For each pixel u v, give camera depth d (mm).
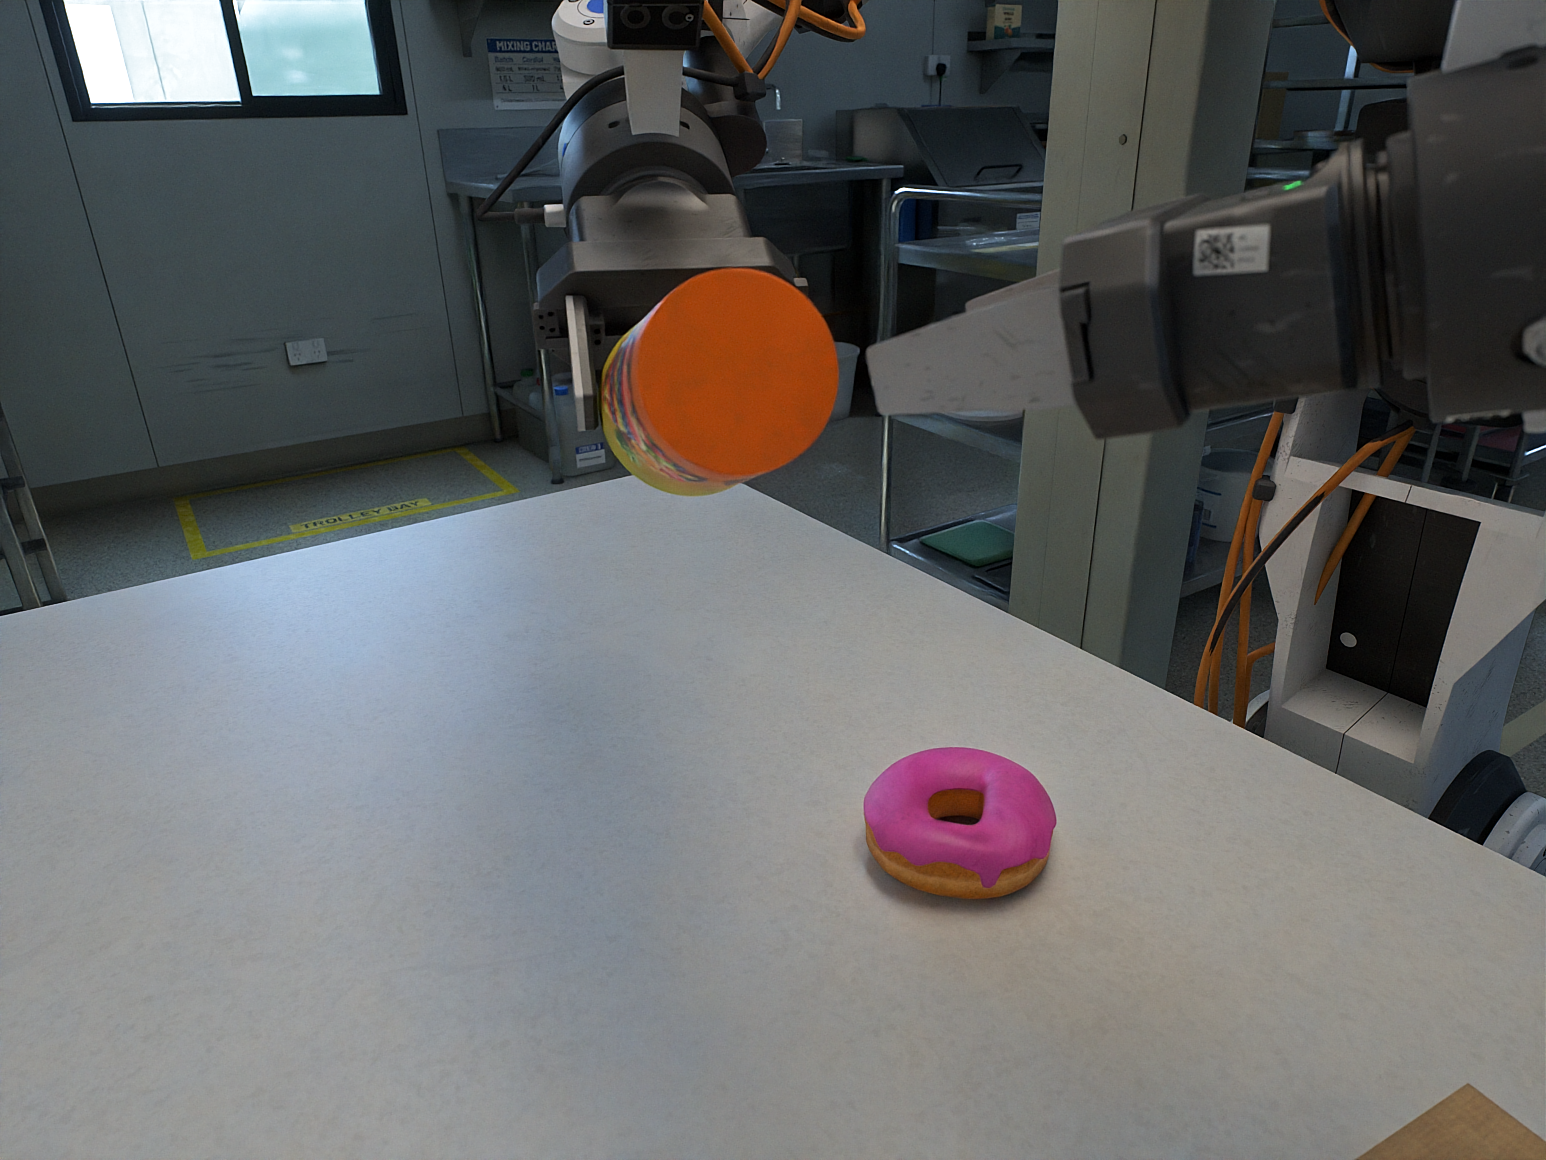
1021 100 4590
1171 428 271
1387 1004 453
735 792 603
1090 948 487
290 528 2993
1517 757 1842
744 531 976
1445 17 495
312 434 3442
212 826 584
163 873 548
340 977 479
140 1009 464
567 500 1064
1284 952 482
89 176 2888
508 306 3654
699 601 839
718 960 484
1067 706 682
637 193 484
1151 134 810
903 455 3505
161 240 3030
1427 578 618
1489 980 464
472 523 1009
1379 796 588
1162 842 555
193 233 3068
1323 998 457
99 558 2814
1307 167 4834
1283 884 524
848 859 548
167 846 569
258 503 3193
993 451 1937
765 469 326
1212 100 782
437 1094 421
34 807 603
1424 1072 421
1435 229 231
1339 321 247
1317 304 247
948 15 4234
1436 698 588
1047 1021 448
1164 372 255
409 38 3202
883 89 4186
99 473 3146
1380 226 251
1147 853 547
